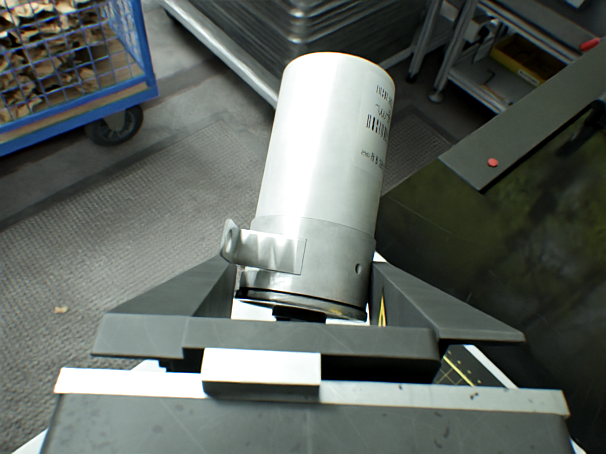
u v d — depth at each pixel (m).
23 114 1.459
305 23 1.432
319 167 0.193
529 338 0.418
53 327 1.410
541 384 0.398
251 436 0.093
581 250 0.487
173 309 0.114
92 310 1.445
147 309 0.114
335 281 0.185
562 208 0.514
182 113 1.911
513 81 1.902
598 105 0.546
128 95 1.555
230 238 0.179
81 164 1.737
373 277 0.193
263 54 1.632
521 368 0.403
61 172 1.711
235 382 0.096
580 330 0.426
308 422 0.096
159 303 0.119
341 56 0.203
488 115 2.056
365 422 0.096
